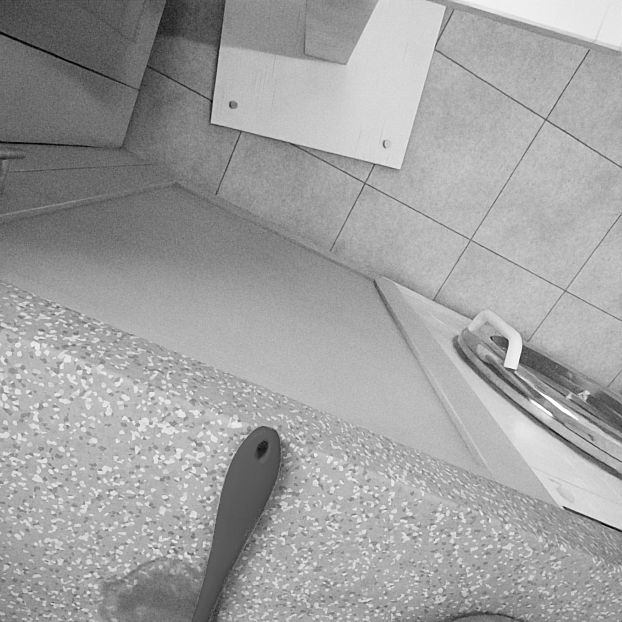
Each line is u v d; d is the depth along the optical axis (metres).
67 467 0.195
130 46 0.702
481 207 1.061
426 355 0.558
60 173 0.507
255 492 0.192
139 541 0.213
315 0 0.591
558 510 0.262
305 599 0.233
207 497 0.204
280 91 0.938
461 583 0.233
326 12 0.628
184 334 0.322
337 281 0.736
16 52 0.466
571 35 0.233
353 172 1.019
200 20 0.896
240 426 0.191
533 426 0.563
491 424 0.442
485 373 0.657
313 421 0.220
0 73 0.457
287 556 0.221
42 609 0.229
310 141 0.978
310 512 0.210
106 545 0.213
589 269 1.132
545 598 0.241
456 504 0.215
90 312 0.275
